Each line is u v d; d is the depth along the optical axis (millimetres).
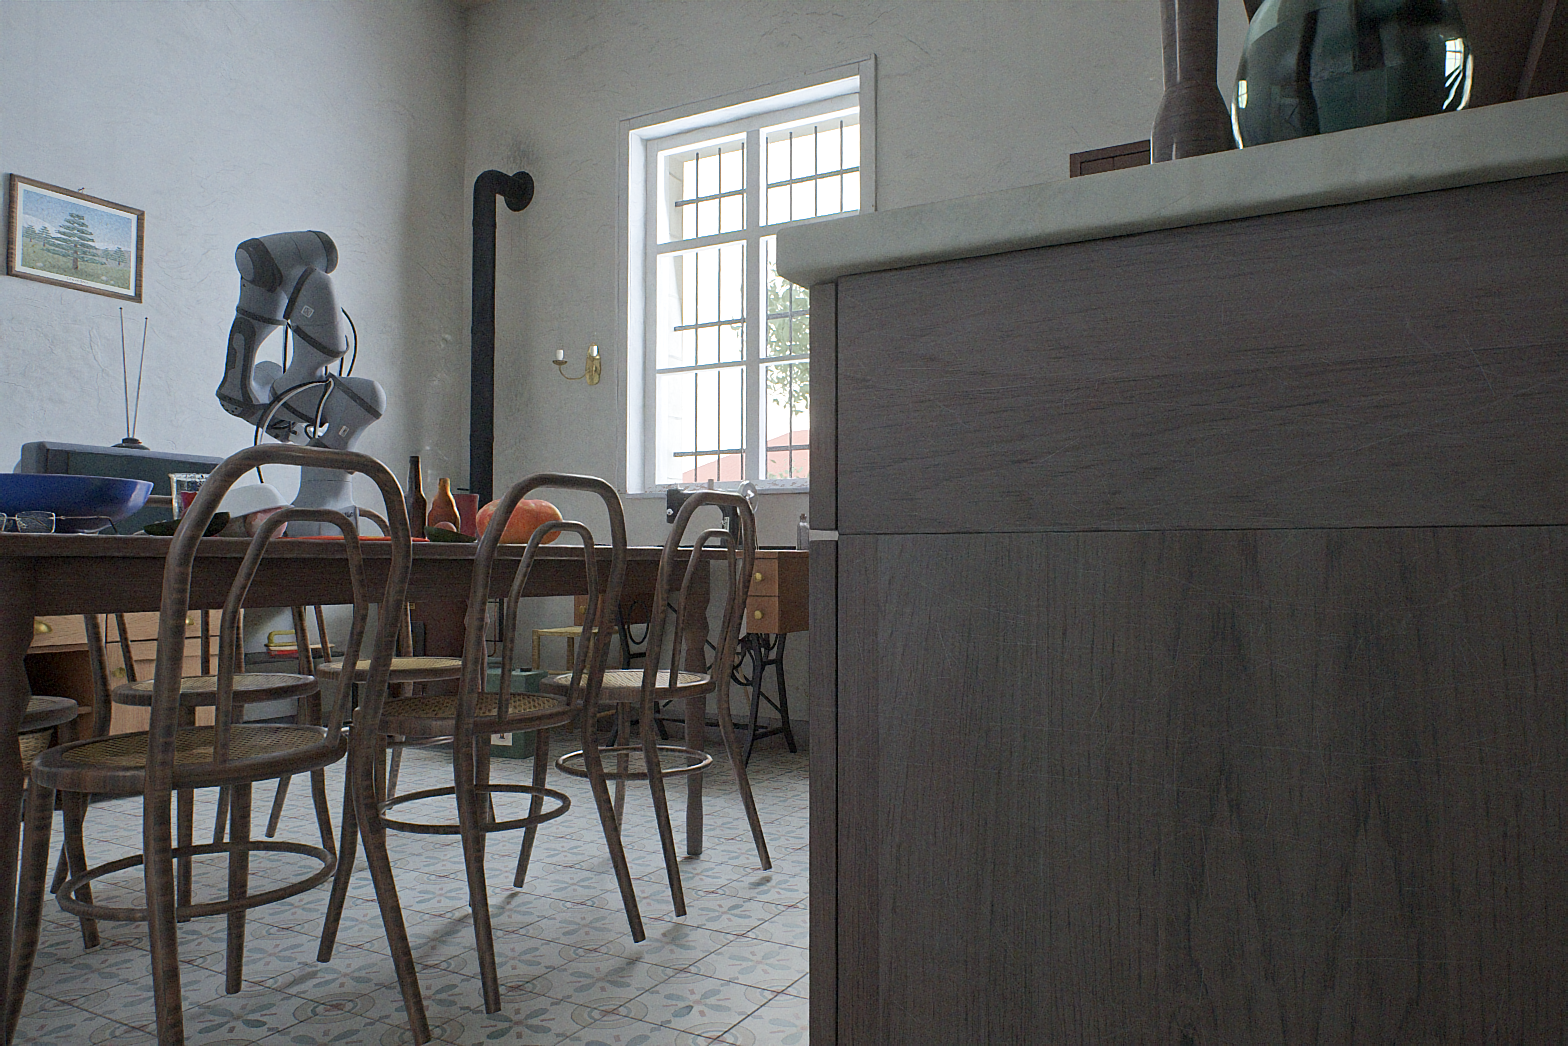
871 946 591
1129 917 525
